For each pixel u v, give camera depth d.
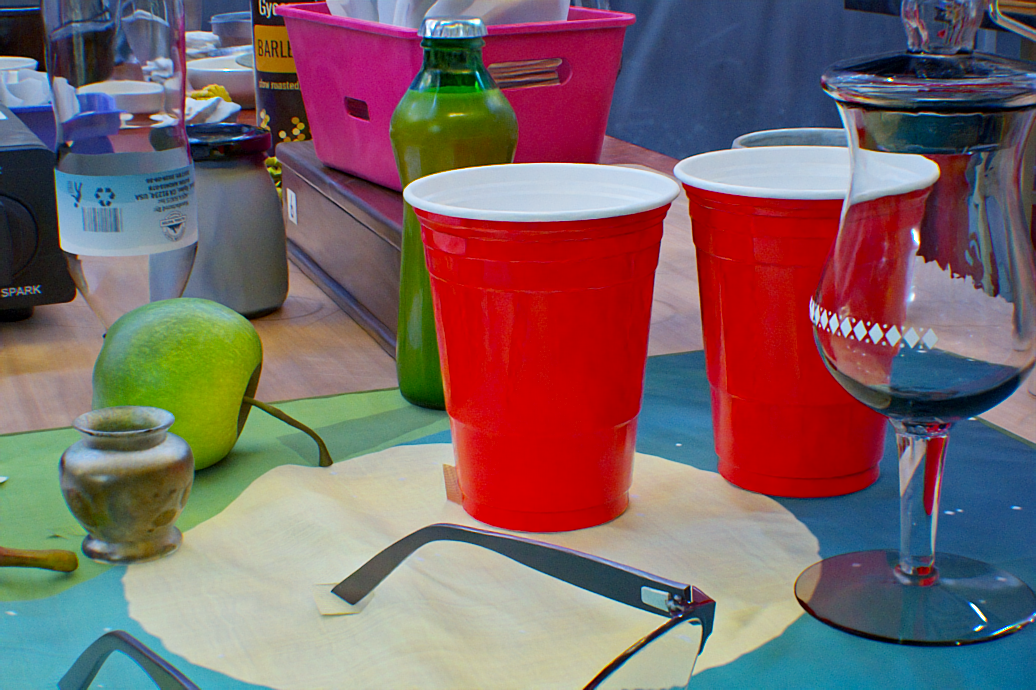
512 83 0.884
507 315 0.593
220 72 1.775
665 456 0.700
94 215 0.776
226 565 0.599
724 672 0.516
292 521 0.620
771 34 4.928
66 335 0.892
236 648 0.536
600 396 0.607
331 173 0.956
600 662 0.524
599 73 0.872
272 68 1.287
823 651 0.529
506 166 0.661
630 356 0.612
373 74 0.874
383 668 0.513
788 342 0.629
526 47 0.846
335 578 0.577
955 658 0.523
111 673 0.521
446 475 0.657
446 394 0.628
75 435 0.735
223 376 0.660
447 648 0.525
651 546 0.610
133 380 0.656
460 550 0.609
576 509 0.619
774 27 4.926
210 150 0.884
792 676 0.513
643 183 0.644
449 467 0.660
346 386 0.800
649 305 0.618
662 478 0.675
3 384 0.811
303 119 1.293
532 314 0.591
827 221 0.611
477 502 0.630
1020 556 0.597
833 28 4.980
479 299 0.596
